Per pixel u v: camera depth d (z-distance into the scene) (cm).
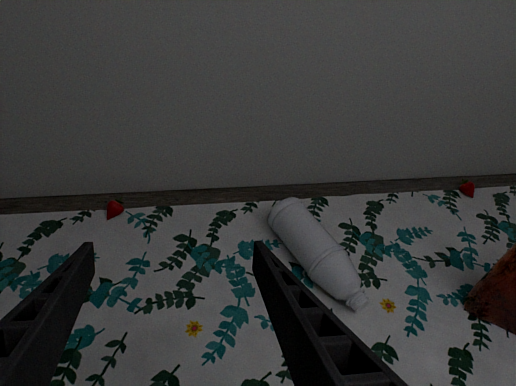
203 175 65.6
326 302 53.1
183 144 60.1
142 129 56.8
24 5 42.4
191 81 52.7
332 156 67.9
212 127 58.8
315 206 67.3
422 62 57.2
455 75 60.0
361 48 53.7
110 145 57.7
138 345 45.8
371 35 52.6
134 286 51.8
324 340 10.6
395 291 55.6
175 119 56.6
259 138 62.0
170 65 50.5
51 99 50.8
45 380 10.7
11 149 55.1
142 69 50.2
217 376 44.2
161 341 46.5
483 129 69.9
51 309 11.2
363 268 58.0
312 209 66.7
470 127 68.9
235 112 57.6
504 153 75.9
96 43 46.7
